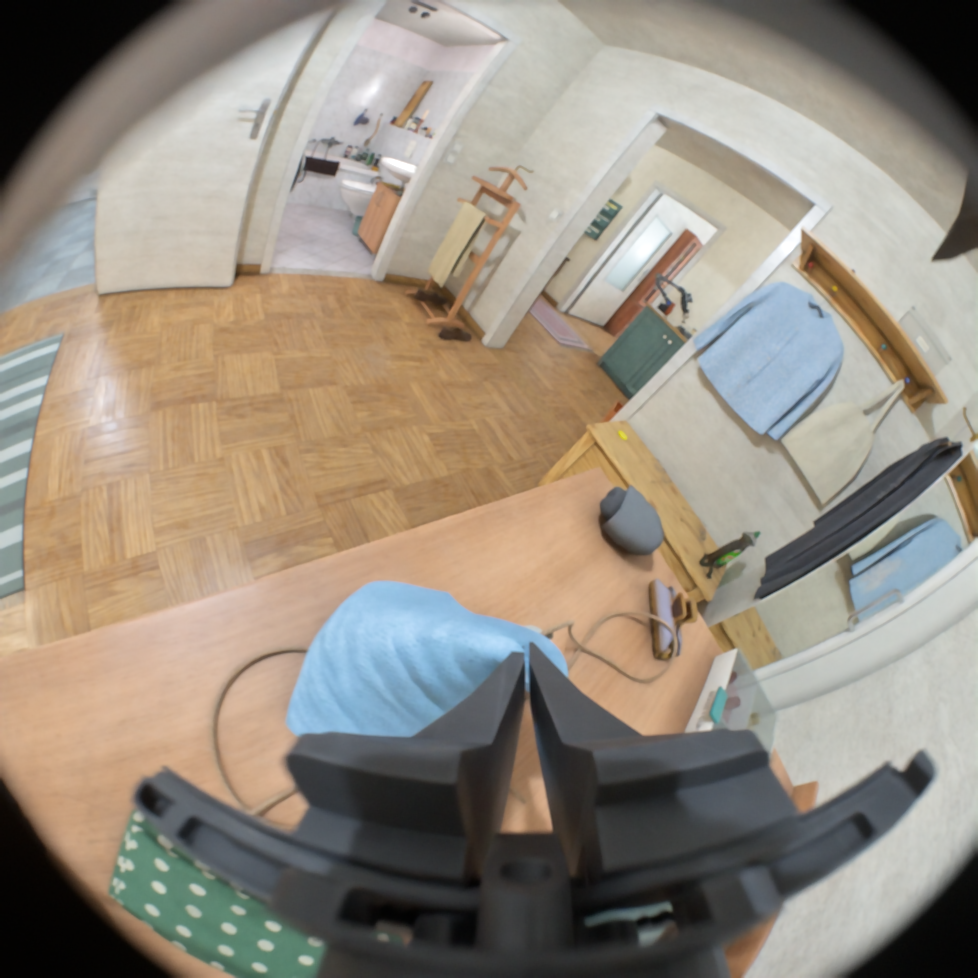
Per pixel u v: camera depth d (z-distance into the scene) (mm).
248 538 921
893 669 344
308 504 1109
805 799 266
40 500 434
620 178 1547
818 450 1147
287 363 1389
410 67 1937
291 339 1482
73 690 67
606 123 1349
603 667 290
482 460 1716
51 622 344
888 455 943
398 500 1328
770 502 1401
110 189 451
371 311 1977
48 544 422
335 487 1206
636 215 3098
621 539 376
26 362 429
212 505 895
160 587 667
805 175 806
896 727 239
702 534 1495
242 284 1494
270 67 503
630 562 399
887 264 706
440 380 1917
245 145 809
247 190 1026
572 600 319
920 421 792
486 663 111
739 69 611
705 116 978
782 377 1201
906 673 304
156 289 1102
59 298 609
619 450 1529
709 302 2871
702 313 2955
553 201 1778
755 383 1294
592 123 1402
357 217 2521
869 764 232
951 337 564
